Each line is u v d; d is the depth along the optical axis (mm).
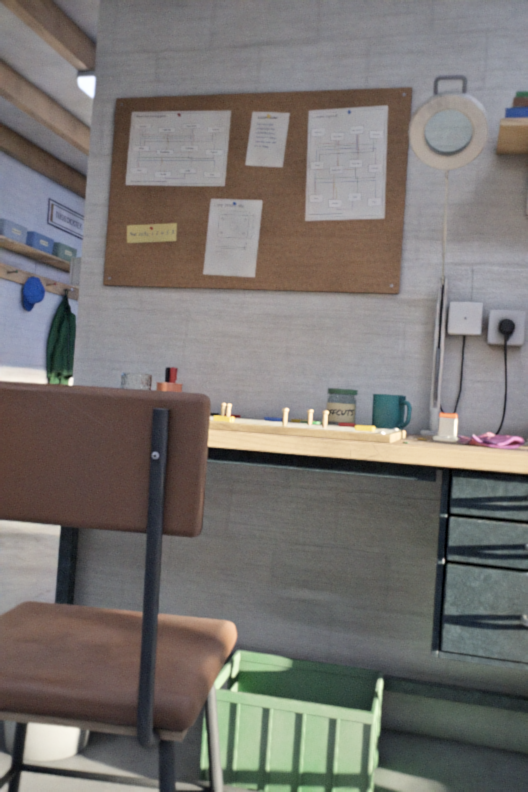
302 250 2038
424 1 1990
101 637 1069
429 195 1971
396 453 1297
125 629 1112
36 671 925
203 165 2115
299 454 1344
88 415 847
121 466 841
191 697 890
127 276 2163
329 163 2026
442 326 1911
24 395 856
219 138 2106
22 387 857
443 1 1978
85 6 3453
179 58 2157
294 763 1580
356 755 1553
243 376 2081
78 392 850
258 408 2068
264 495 2056
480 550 1284
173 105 2144
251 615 2054
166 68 2166
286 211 2053
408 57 1996
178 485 834
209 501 2094
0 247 5259
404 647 1951
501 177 1928
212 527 2090
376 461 1344
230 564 2074
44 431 852
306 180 2042
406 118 1980
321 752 1568
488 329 1907
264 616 2045
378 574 1974
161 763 901
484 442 1435
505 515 1275
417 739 1906
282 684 1850
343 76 2038
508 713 1884
